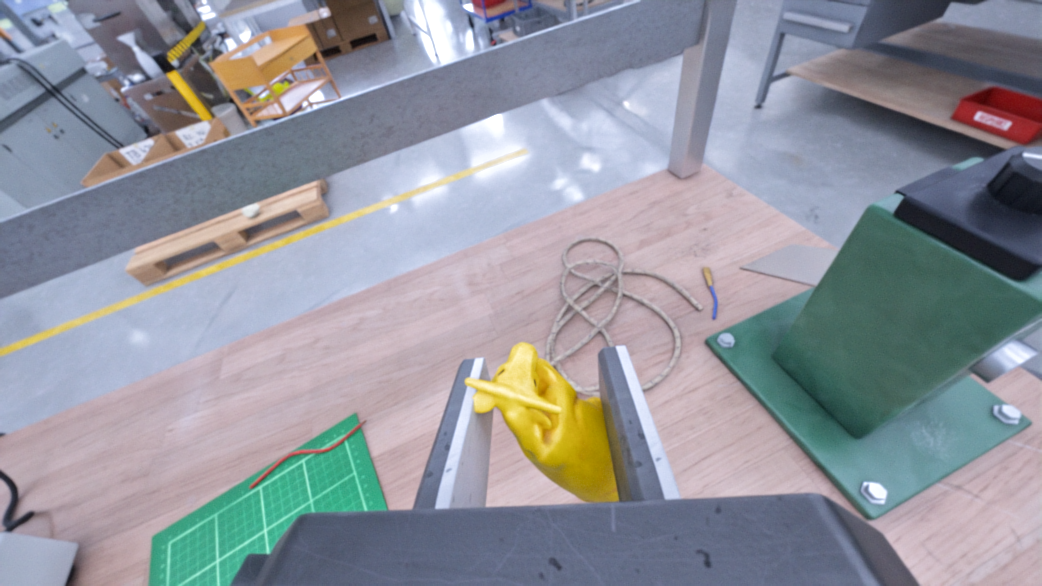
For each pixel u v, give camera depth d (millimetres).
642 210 599
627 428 89
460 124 447
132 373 1828
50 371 1951
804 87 2432
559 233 599
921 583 273
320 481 403
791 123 2195
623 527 59
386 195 2481
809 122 2170
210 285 2186
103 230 383
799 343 348
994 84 1770
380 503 378
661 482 75
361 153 428
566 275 538
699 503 60
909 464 312
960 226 205
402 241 2124
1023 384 344
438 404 442
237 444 454
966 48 2027
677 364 420
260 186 412
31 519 437
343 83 4264
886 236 243
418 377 471
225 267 2278
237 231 2290
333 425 448
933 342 241
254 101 3861
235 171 393
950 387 319
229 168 389
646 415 92
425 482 83
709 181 616
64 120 3120
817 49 2750
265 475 416
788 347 364
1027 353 234
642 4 430
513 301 524
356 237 2231
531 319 498
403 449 413
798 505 57
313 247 2245
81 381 1857
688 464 354
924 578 274
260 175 404
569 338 468
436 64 4094
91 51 9367
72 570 387
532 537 60
